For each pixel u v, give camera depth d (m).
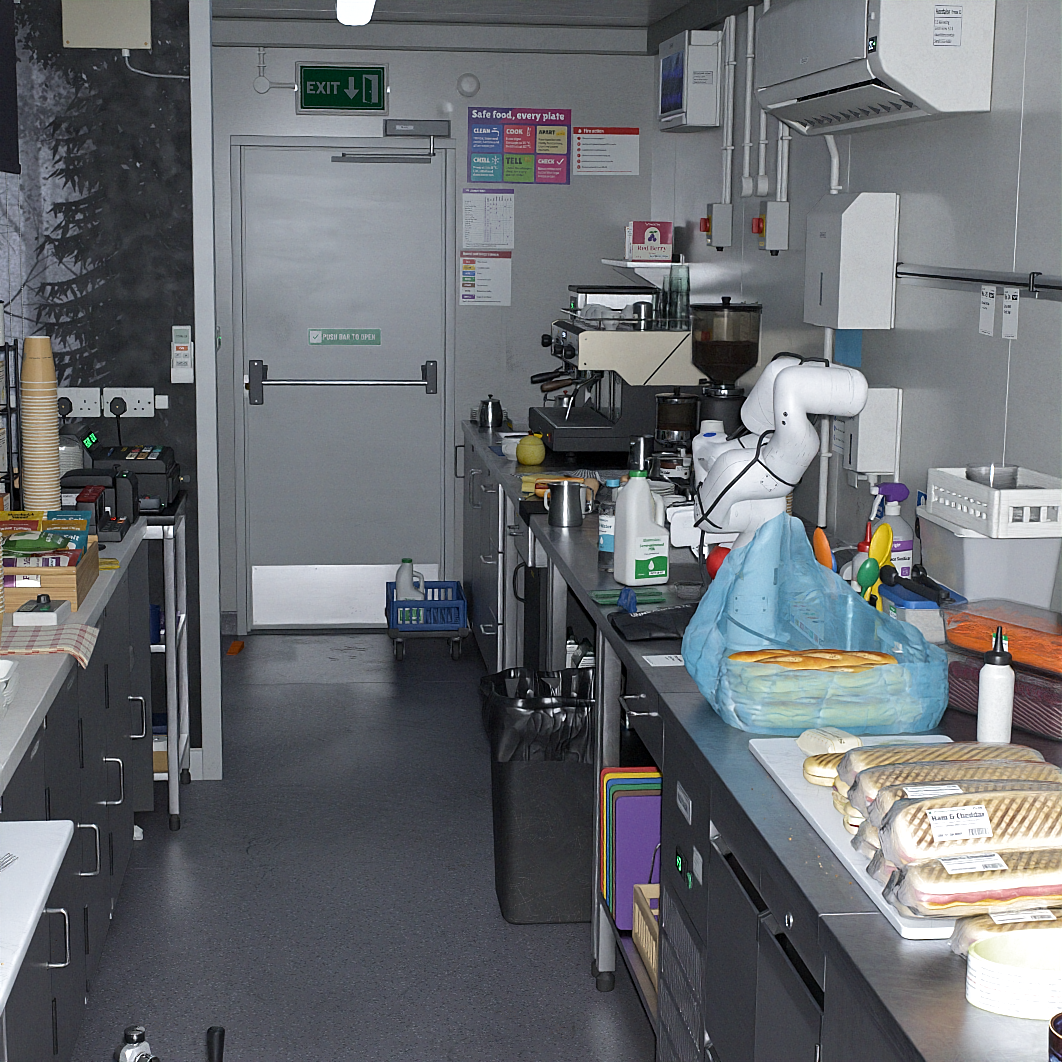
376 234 7.651
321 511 7.814
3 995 1.881
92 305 5.515
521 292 7.693
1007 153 3.720
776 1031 2.474
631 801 3.910
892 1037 1.937
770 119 5.659
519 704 4.484
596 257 7.703
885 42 3.758
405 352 7.743
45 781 3.273
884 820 2.330
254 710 6.605
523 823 4.556
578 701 4.513
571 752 4.522
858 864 2.355
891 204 4.401
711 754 2.887
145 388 5.541
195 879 4.910
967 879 2.074
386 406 7.771
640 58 7.590
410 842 5.222
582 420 6.548
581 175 7.642
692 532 3.780
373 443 7.791
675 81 6.808
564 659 5.017
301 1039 3.959
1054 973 1.925
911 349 4.330
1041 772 2.446
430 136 7.508
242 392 7.630
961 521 3.375
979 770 2.446
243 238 7.578
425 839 5.248
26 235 5.461
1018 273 3.643
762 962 2.550
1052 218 3.494
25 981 3.037
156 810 5.478
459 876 4.955
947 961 2.084
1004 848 2.162
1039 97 3.553
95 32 5.322
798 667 3.117
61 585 3.861
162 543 5.652
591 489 5.058
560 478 5.542
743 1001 2.667
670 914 3.224
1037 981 1.928
